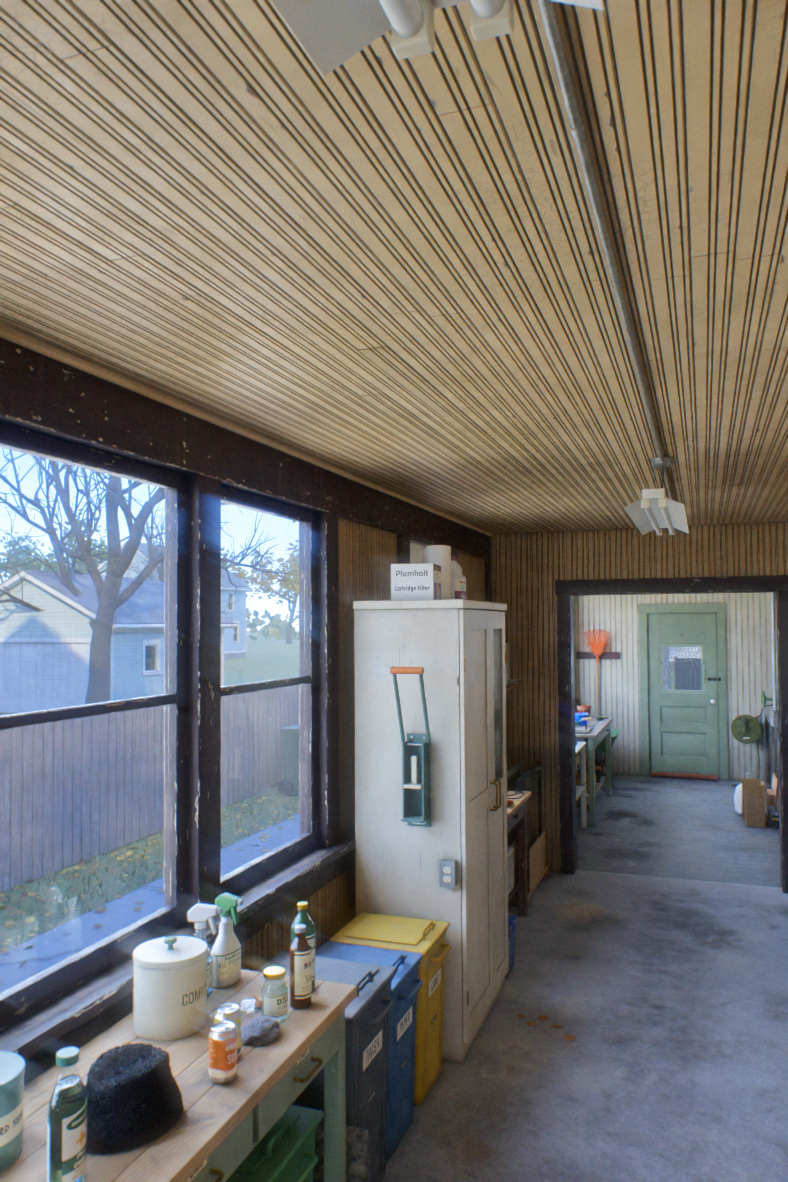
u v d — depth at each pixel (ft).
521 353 7.607
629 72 3.739
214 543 9.867
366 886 13.002
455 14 3.380
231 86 3.819
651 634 35.799
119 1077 5.968
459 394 8.958
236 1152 6.446
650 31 3.505
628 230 5.238
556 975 15.487
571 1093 11.593
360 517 14.070
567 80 3.702
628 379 8.446
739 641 34.643
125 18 3.391
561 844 21.849
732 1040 13.036
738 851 23.801
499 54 3.614
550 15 3.305
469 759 12.909
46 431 7.459
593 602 36.622
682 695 35.315
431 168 4.529
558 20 3.411
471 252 5.534
